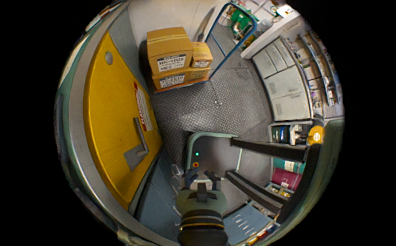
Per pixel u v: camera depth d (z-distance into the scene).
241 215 0.839
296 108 0.820
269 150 0.415
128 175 0.151
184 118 0.980
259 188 0.422
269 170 1.360
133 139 0.267
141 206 0.113
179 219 0.212
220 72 1.155
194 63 0.627
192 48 0.430
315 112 0.655
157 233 0.063
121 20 0.115
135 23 0.270
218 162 0.769
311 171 0.101
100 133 0.108
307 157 0.157
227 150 0.801
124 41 0.241
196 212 0.072
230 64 1.225
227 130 1.110
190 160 0.706
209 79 0.913
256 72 1.393
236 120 1.159
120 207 0.052
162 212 0.162
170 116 0.942
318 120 0.475
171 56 0.435
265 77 1.211
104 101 0.139
